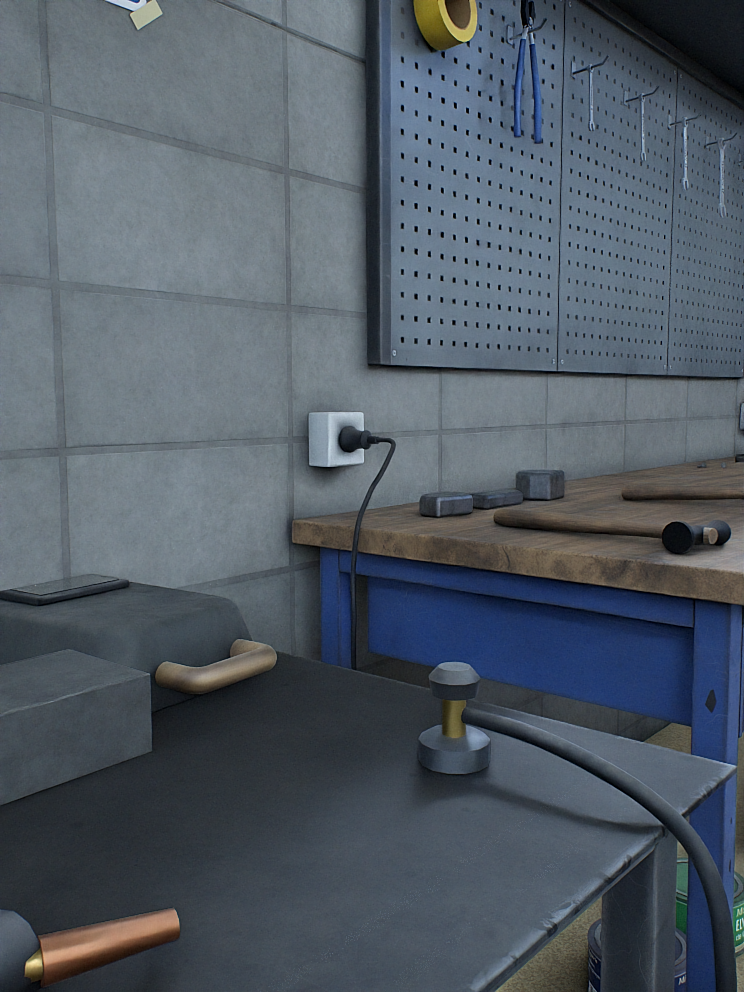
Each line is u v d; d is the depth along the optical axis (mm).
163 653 807
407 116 1560
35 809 604
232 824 580
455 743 657
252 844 554
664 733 2453
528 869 524
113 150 1161
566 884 508
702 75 2448
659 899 652
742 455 1769
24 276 1081
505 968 436
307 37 1402
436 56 1609
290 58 1377
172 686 775
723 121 2610
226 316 1315
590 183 2055
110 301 1170
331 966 436
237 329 1332
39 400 1105
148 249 1208
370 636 1423
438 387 1710
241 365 1342
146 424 1223
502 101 1808
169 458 1255
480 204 1739
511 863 530
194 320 1272
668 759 681
